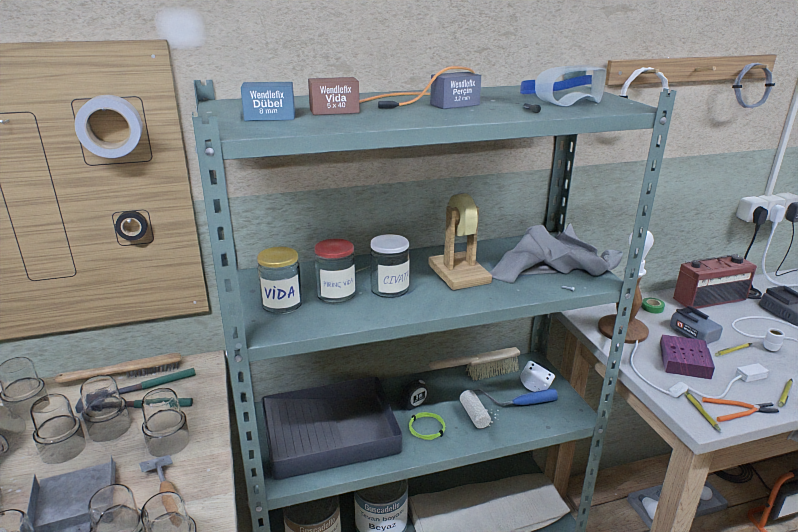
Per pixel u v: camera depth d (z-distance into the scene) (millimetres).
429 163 1465
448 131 1063
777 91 1686
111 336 1414
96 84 1168
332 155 1383
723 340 1624
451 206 1364
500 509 1740
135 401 1299
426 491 1845
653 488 2027
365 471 1388
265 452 1439
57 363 1403
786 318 1709
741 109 1676
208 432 1242
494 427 1525
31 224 1243
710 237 1853
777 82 1673
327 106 1123
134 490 1103
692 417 1342
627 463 2160
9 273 1272
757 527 1909
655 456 2193
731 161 1747
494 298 1314
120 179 1256
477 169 1511
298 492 1330
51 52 1123
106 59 1155
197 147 945
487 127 1082
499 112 1162
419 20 1311
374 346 1653
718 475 2107
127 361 1403
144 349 1453
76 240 1283
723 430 1305
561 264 1409
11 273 1273
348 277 1268
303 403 1554
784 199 1814
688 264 1766
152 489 1105
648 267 1830
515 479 1826
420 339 1690
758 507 1969
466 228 1316
